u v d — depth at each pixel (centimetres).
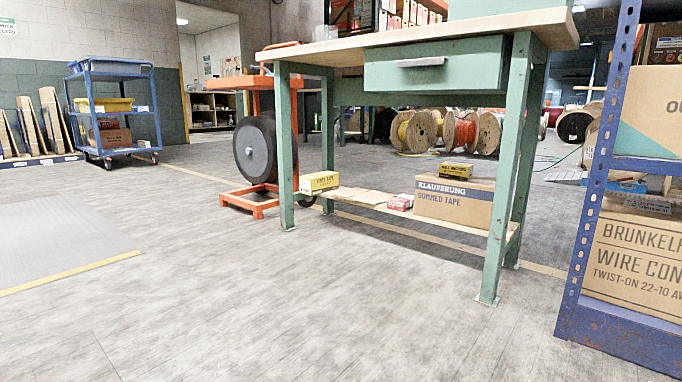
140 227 167.4
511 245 113.4
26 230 157.7
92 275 119.0
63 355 79.7
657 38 310.0
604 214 80.4
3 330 87.7
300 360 80.5
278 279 118.6
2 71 347.8
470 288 112.9
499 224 95.9
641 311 78.4
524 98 87.4
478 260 133.6
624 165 71.5
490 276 100.8
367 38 107.3
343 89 167.7
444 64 95.7
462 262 131.9
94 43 410.5
